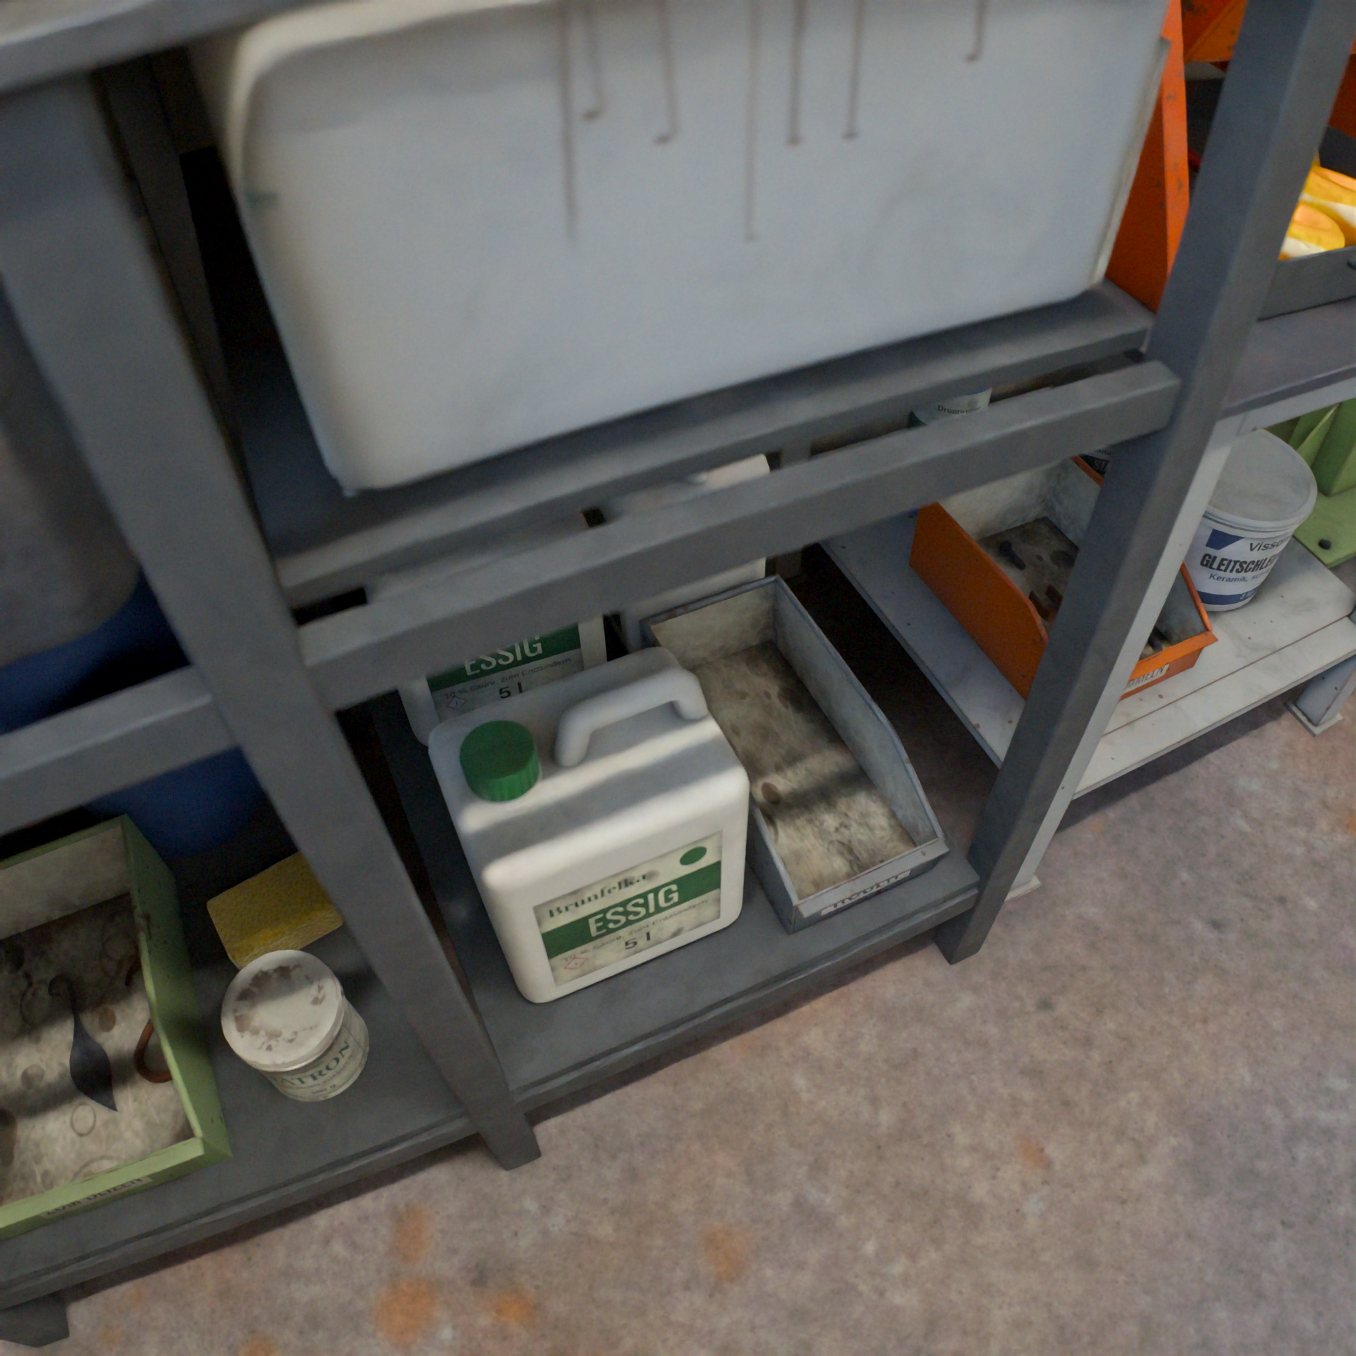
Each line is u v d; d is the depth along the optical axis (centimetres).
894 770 86.6
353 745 116.1
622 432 42.5
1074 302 49.1
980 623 100.2
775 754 93.9
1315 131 37.5
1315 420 135.2
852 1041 93.2
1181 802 108.3
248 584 32.4
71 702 87.2
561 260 36.0
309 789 40.6
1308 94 35.8
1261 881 101.7
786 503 41.5
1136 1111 87.5
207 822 85.9
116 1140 72.0
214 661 34.0
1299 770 110.3
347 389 36.3
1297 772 110.2
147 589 86.9
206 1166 71.2
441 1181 85.8
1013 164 40.9
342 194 30.7
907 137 37.9
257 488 41.1
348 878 46.0
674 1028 79.8
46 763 34.2
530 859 64.3
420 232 32.9
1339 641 101.4
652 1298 79.4
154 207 67.9
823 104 35.4
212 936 83.6
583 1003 79.7
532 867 64.3
